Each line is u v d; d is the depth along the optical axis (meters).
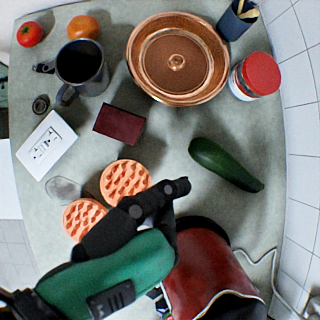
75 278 0.113
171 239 0.162
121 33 0.352
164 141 0.372
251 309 0.171
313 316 0.227
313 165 0.322
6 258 1.182
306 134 0.335
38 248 0.353
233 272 0.226
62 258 0.360
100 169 0.361
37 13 0.327
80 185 0.358
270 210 0.408
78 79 0.343
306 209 0.343
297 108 0.351
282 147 0.403
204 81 0.374
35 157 0.317
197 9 0.366
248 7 0.304
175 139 0.374
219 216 0.393
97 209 0.309
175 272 0.261
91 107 0.354
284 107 0.393
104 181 0.309
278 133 0.400
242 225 0.401
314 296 0.273
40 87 0.340
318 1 0.211
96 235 0.141
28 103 0.338
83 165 0.357
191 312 0.185
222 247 0.292
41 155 0.310
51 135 0.311
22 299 0.088
